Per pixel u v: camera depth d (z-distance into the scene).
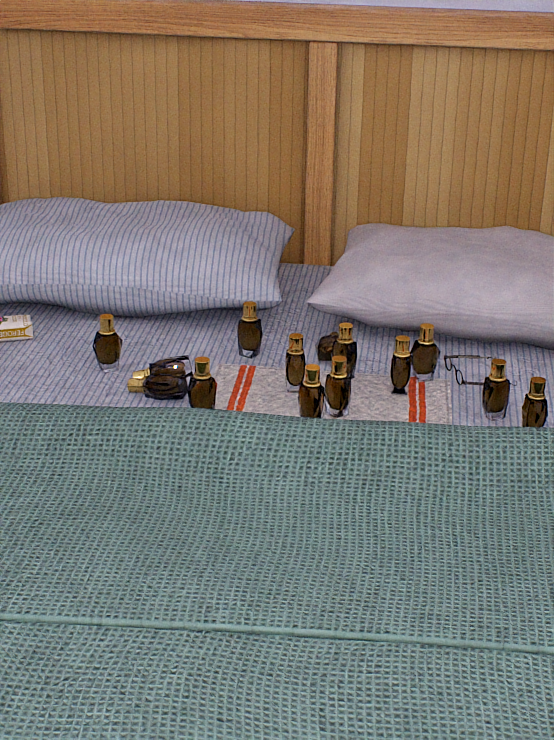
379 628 1.530
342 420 1.927
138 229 2.438
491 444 1.864
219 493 1.818
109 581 1.610
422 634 1.521
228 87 2.681
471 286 2.286
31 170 2.818
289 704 1.417
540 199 2.698
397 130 2.674
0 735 1.364
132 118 2.737
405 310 2.304
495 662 1.491
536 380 1.981
